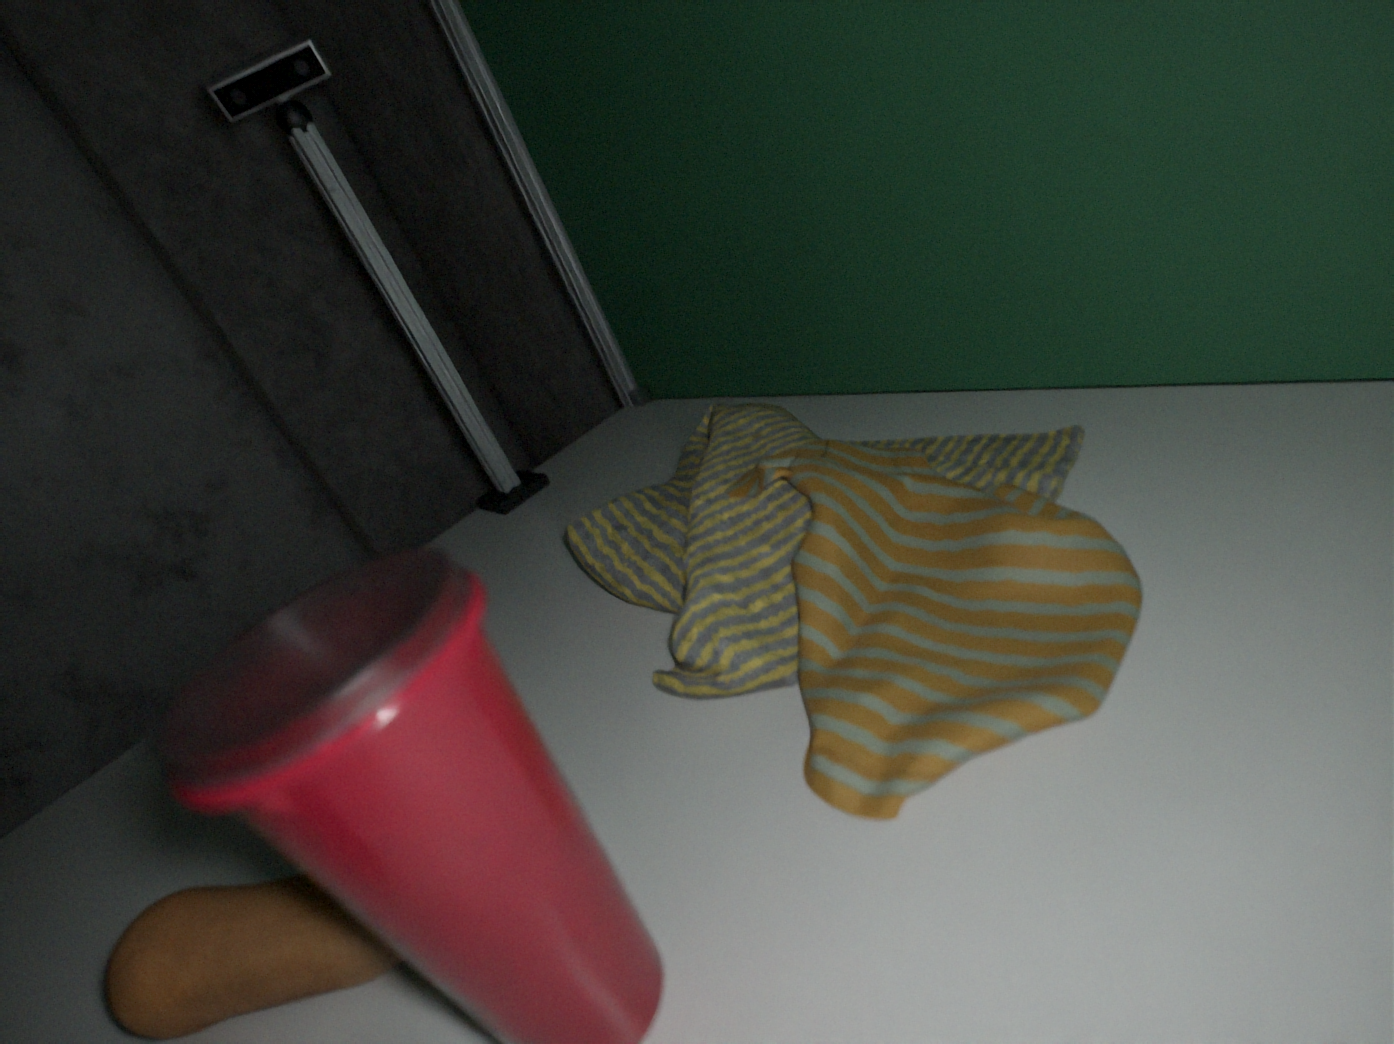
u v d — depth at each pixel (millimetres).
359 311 1469
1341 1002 192
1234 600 309
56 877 508
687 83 583
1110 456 426
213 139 1295
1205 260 411
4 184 1239
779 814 312
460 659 190
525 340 1402
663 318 776
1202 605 314
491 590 613
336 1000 324
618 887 246
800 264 609
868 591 386
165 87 1248
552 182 773
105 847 515
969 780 289
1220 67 360
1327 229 367
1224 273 408
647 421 817
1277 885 219
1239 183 381
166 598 1444
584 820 236
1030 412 503
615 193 716
